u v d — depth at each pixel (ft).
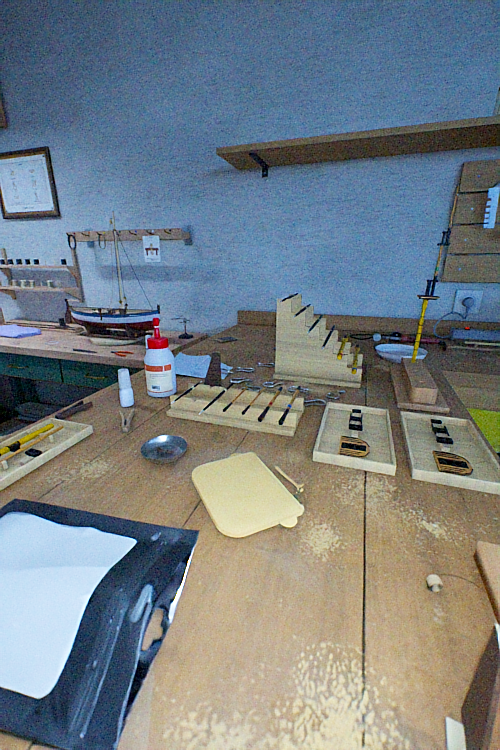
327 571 1.015
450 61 3.429
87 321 4.621
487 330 3.872
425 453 1.614
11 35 4.834
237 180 4.459
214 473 1.425
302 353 2.599
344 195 4.111
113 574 0.846
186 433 1.829
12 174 5.542
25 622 0.774
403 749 0.645
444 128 3.065
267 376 2.732
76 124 4.939
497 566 0.956
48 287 5.625
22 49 4.847
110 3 4.283
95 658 0.708
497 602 0.882
